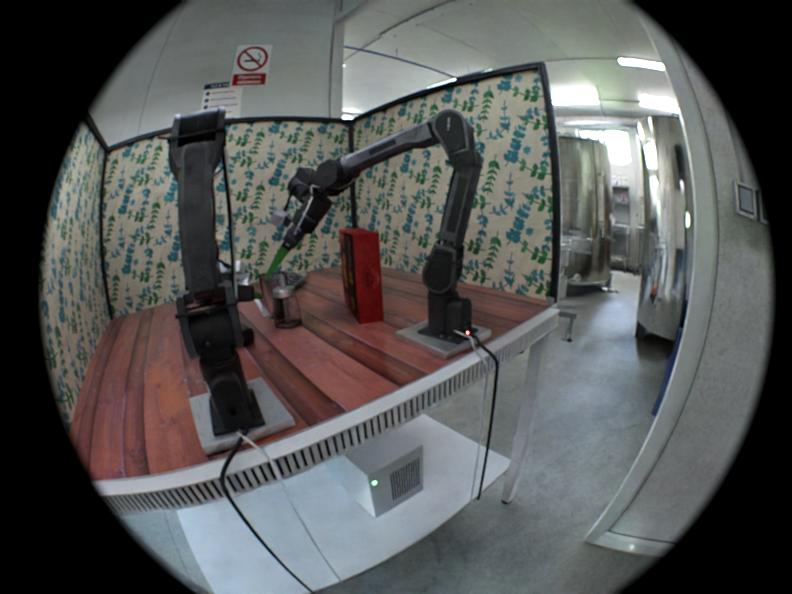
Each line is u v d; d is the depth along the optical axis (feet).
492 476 3.345
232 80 3.413
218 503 2.624
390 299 3.195
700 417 1.543
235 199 3.805
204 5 2.184
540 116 2.505
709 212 1.334
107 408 1.075
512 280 3.214
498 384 6.794
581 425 4.983
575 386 6.291
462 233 1.957
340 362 1.942
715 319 1.464
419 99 3.556
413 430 4.374
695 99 1.039
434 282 2.013
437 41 9.379
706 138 1.134
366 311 2.553
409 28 8.261
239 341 1.227
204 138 1.074
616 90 10.772
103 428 0.882
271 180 4.097
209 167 1.032
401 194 4.196
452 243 1.978
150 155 2.738
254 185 3.945
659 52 1.060
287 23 3.579
